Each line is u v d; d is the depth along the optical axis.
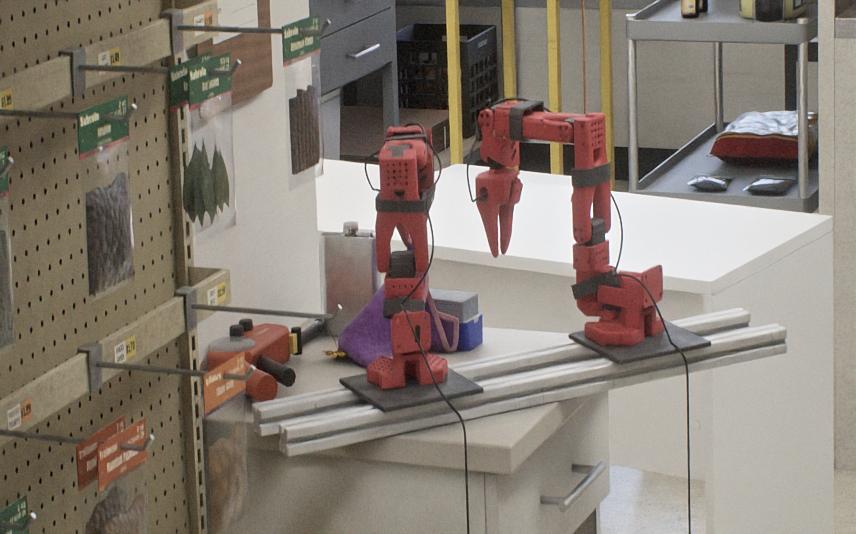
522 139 3.587
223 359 3.539
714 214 4.992
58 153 3.072
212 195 2.903
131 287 3.252
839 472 6.162
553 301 4.775
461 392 3.354
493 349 3.678
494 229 3.647
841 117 6.025
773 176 6.485
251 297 3.705
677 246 4.775
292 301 3.835
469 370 3.476
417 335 3.367
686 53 8.983
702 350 3.525
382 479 3.366
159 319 3.169
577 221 3.539
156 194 3.304
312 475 3.406
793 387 4.848
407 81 8.917
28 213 3.013
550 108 7.421
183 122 3.338
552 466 3.500
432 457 3.317
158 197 3.310
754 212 4.992
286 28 3.070
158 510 3.343
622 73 9.090
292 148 3.101
